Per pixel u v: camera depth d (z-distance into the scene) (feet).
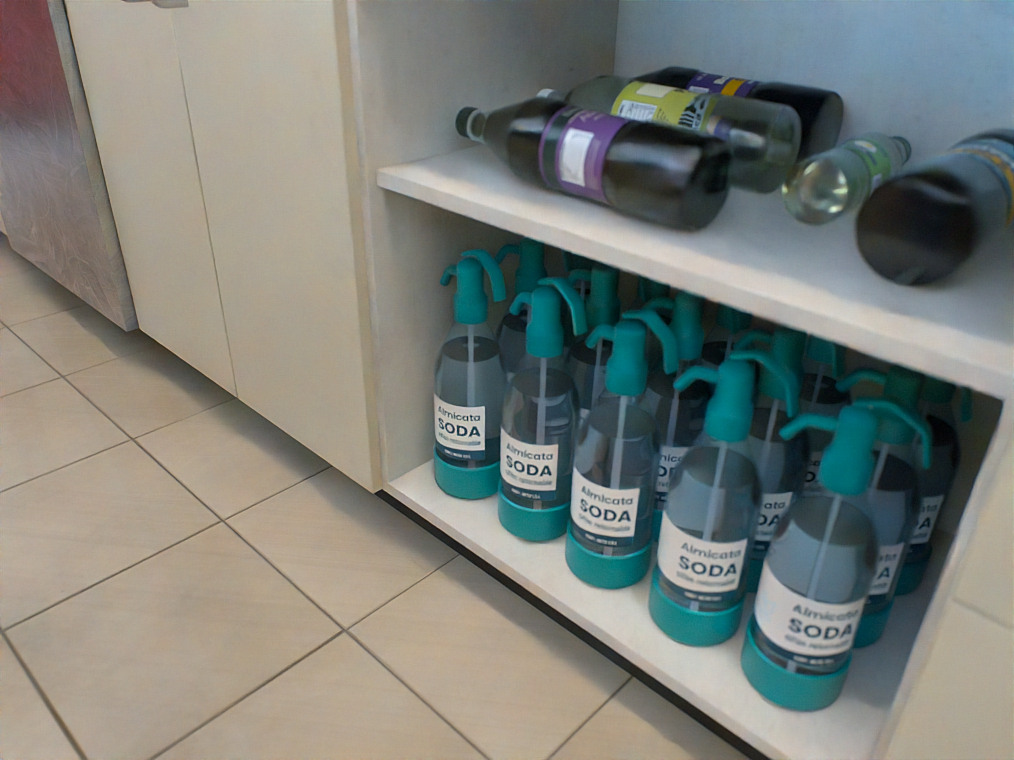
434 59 2.917
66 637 3.269
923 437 2.092
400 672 3.149
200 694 3.044
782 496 2.787
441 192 2.694
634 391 2.693
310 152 2.969
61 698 3.017
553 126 2.527
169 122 3.675
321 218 3.073
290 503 4.035
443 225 3.245
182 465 4.294
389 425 3.431
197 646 3.242
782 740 2.478
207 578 3.572
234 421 4.673
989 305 1.958
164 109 3.664
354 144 2.840
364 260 3.059
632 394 2.697
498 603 3.474
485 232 3.439
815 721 2.539
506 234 3.542
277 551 3.731
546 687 3.100
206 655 3.204
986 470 1.723
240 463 4.319
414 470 3.646
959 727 1.916
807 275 2.103
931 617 1.936
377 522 3.922
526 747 2.875
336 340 3.314
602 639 2.872
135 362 5.258
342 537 3.823
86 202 4.581
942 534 3.330
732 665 2.724
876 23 2.861
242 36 3.014
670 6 3.380
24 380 5.035
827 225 2.453
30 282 6.346
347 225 2.967
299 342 3.544
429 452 3.690
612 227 2.402
